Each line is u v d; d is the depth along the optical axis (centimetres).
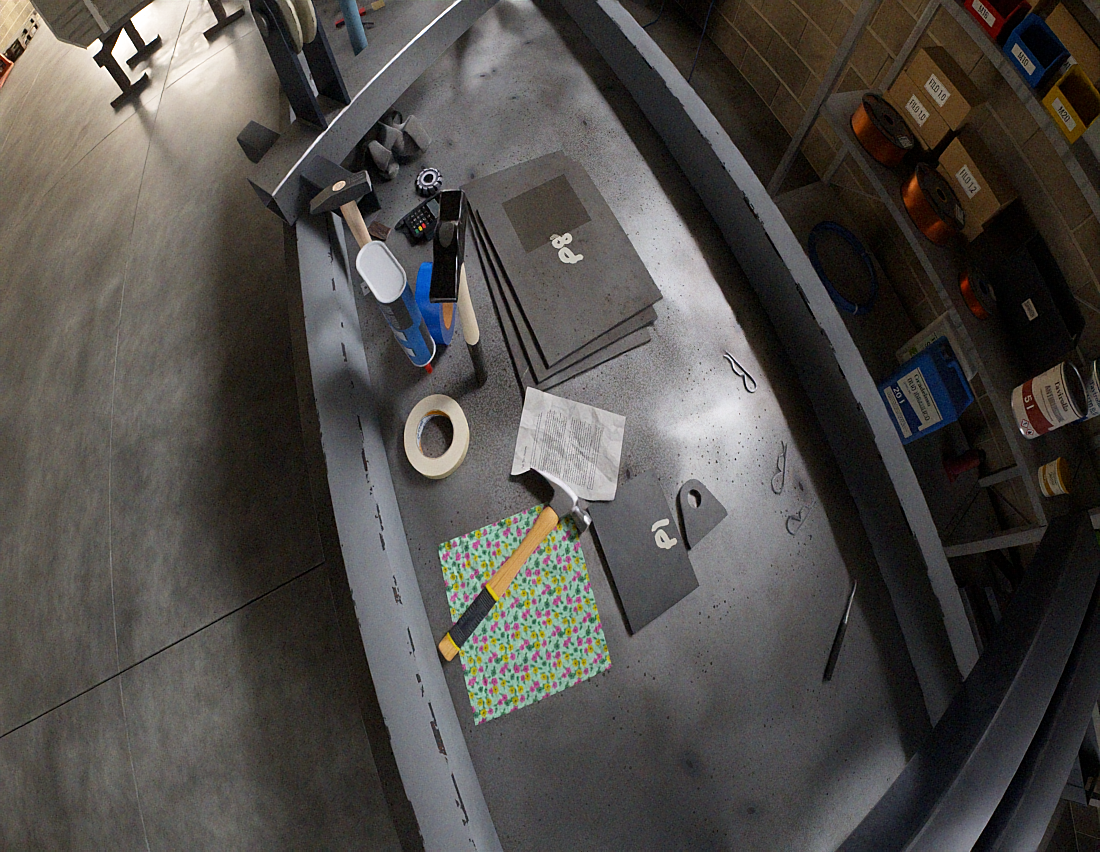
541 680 60.4
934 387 126.7
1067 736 34.4
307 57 63.7
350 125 72.8
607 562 65.0
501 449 71.0
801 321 70.7
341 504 55.6
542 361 74.1
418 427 69.5
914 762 43.5
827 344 65.8
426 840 43.4
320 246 68.9
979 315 103.3
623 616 63.5
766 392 75.3
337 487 56.3
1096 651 37.9
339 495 56.0
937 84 102.5
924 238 113.6
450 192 45.1
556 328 75.2
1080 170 52.7
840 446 69.1
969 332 102.6
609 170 90.7
